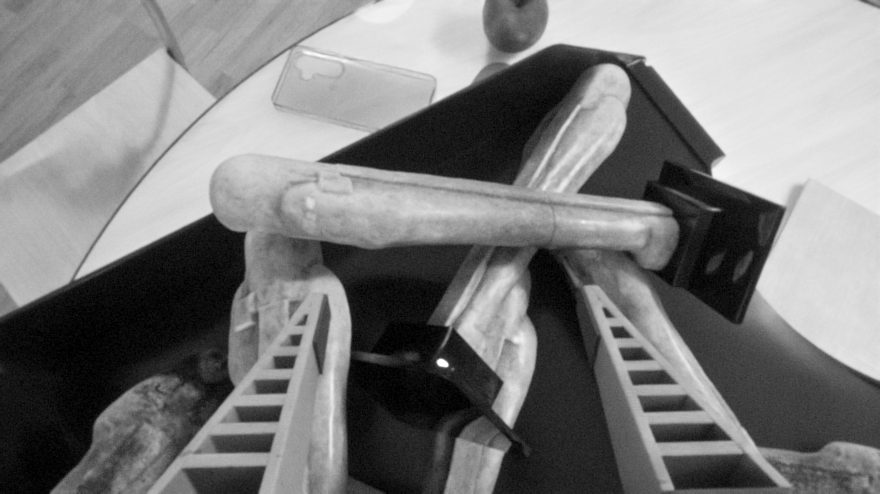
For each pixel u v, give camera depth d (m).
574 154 0.228
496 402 0.211
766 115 0.622
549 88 0.262
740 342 0.246
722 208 0.200
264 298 0.183
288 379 0.132
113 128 0.945
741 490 0.106
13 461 0.191
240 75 1.515
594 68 0.260
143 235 0.566
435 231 0.178
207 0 1.597
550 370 0.240
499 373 0.214
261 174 0.167
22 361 0.218
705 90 0.631
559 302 0.249
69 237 0.874
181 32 1.559
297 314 0.151
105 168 0.920
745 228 0.198
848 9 0.672
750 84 0.635
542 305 0.249
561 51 0.236
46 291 0.839
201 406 0.205
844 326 0.533
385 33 0.652
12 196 0.902
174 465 0.112
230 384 0.219
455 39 0.650
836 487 0.212
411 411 0.199
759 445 0.232
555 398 0.236
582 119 0.240
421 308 0.247
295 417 0.125
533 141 0.250
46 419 0.220
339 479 0.164
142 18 1.573
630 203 0.207
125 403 0.192
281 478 0.113
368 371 0.188
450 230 0.180
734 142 0.610
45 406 0.224
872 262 0.554
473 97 0.229
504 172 0.270
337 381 0.174
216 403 0.210
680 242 0.204
